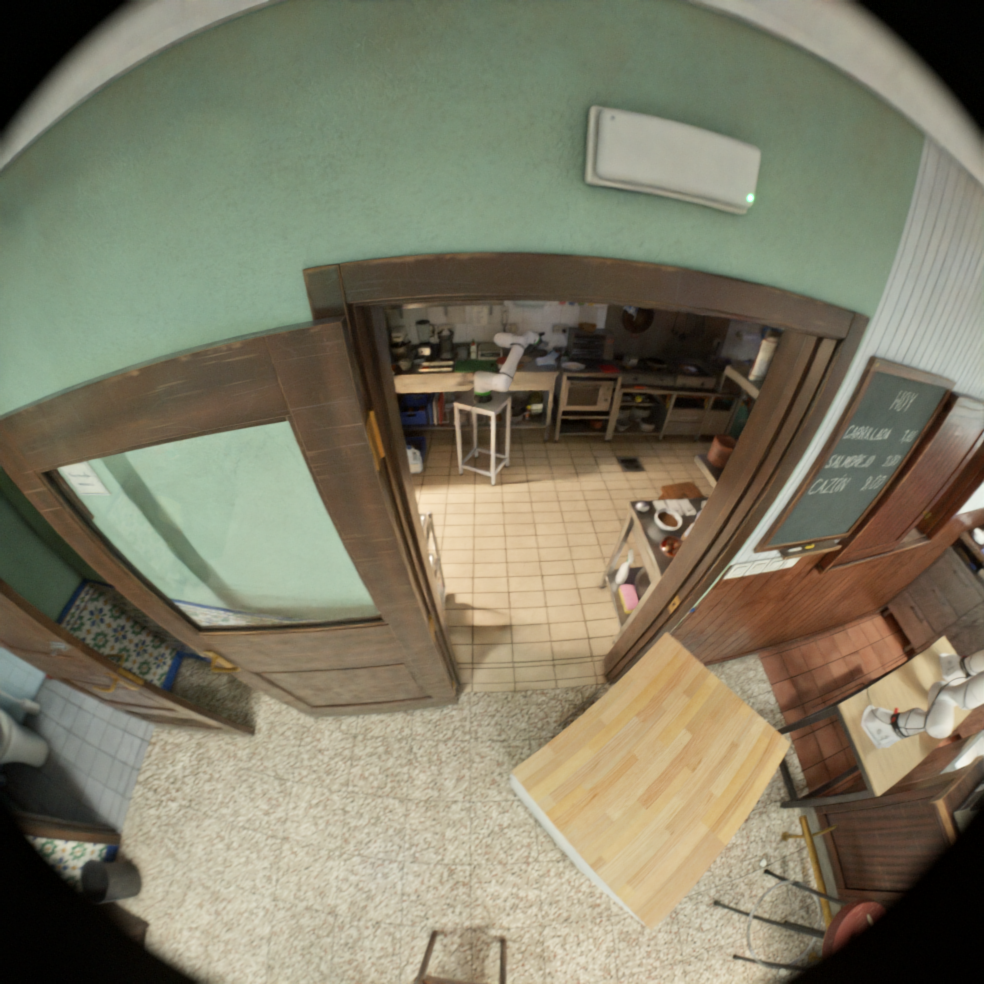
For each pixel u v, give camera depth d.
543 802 0.728
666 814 0.658
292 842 1.017
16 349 0.378
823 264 0.388
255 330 0.465
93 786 0.860
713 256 0.408
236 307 0.436
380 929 0.745
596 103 0.286
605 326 3.481
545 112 0.297
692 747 0.806
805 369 0.562
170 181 0.290
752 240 0.384
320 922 0.722
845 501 0.782
